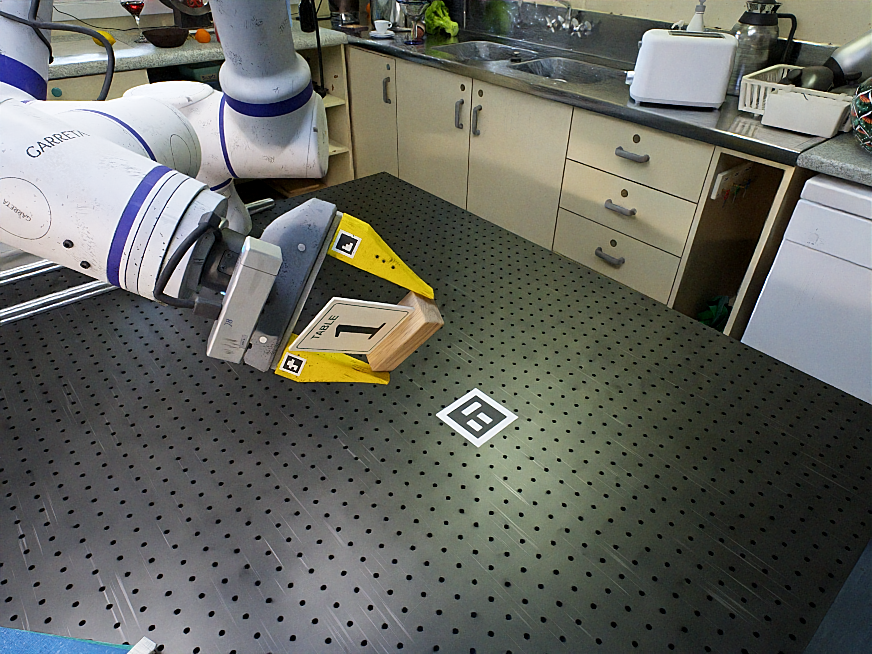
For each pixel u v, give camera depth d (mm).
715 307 1991
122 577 605
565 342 956
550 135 1991
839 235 1386
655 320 1013
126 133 453
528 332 977
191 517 667
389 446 761
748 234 2035
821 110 1472
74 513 668
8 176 371
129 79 2172
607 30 2278
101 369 878
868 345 1432
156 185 403
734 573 622
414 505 686
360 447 759
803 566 630
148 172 407
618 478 725
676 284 1829
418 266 1154
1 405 811
